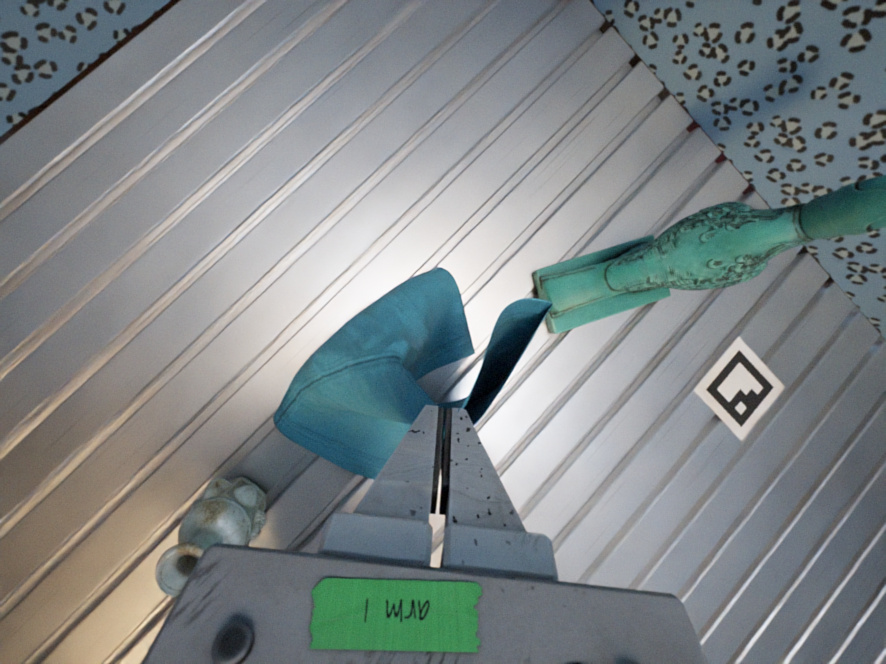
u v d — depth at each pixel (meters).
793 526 0.401
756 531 0.395
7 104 0.296
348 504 0.340
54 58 0.297
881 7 0.255
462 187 0.360
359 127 0.361
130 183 0.329
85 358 0.314
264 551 0.077
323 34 0.346
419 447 0.121
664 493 0.381
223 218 0.331
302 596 0.070
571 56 0.392
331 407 0.301
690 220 0.279
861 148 0.316
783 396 0.412
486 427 0.358
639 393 0.380
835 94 0.303
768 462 0.398
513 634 0.067
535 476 0.364
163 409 0.321
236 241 0.343
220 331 0.340
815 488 0.409
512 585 0.074
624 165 0.384
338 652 0.064
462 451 0.121
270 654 0.063
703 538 0.386
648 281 0.300
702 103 0.378
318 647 0.064
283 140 0.339
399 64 0.355
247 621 0.066
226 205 0.331
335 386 0.266
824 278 0.413
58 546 0.308
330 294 0.353
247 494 0.288
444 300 0.329
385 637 0.065
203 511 0.265
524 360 0.365
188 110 0.329
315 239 0.353
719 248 0.261
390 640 0.065
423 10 0.359
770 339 0.402
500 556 0.090
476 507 0.104
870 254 0.370
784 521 0.408
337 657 0.063
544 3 0.376
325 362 0.273
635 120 0.400
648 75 0.390
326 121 0.345
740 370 0.396
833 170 0.341
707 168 0.410
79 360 0.313
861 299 0.408
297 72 0.342
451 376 0.367
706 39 0.337
